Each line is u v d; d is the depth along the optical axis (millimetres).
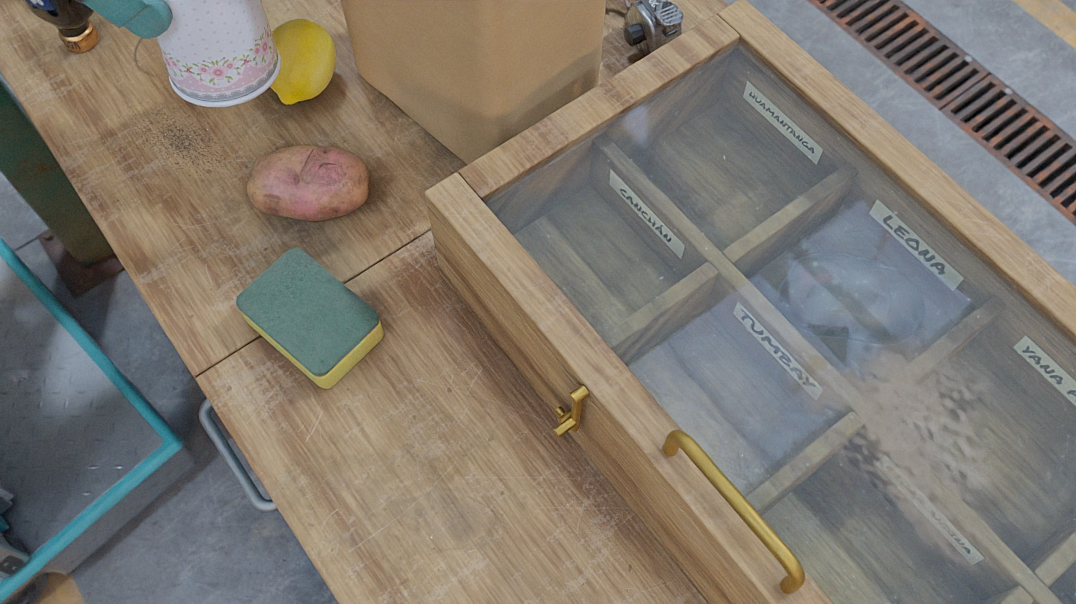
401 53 742
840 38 1934
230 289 743
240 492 1505
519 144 662
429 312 734
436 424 692
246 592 1434
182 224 771
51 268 1694
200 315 733
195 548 1465
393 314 733
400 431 689
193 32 659
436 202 640
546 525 658
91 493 1360
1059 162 1793
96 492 1361
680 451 560
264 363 714
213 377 709
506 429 690
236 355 717
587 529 656
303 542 653
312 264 717
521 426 691
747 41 706
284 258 719
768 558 531
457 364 714
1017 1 1981
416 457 680
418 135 811
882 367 589
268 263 754
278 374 710
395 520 660
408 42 719
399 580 641
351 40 797
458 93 714
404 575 642
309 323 694
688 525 567
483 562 646
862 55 1913
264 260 755
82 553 1389
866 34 1940
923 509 548
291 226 770
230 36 671
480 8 600
